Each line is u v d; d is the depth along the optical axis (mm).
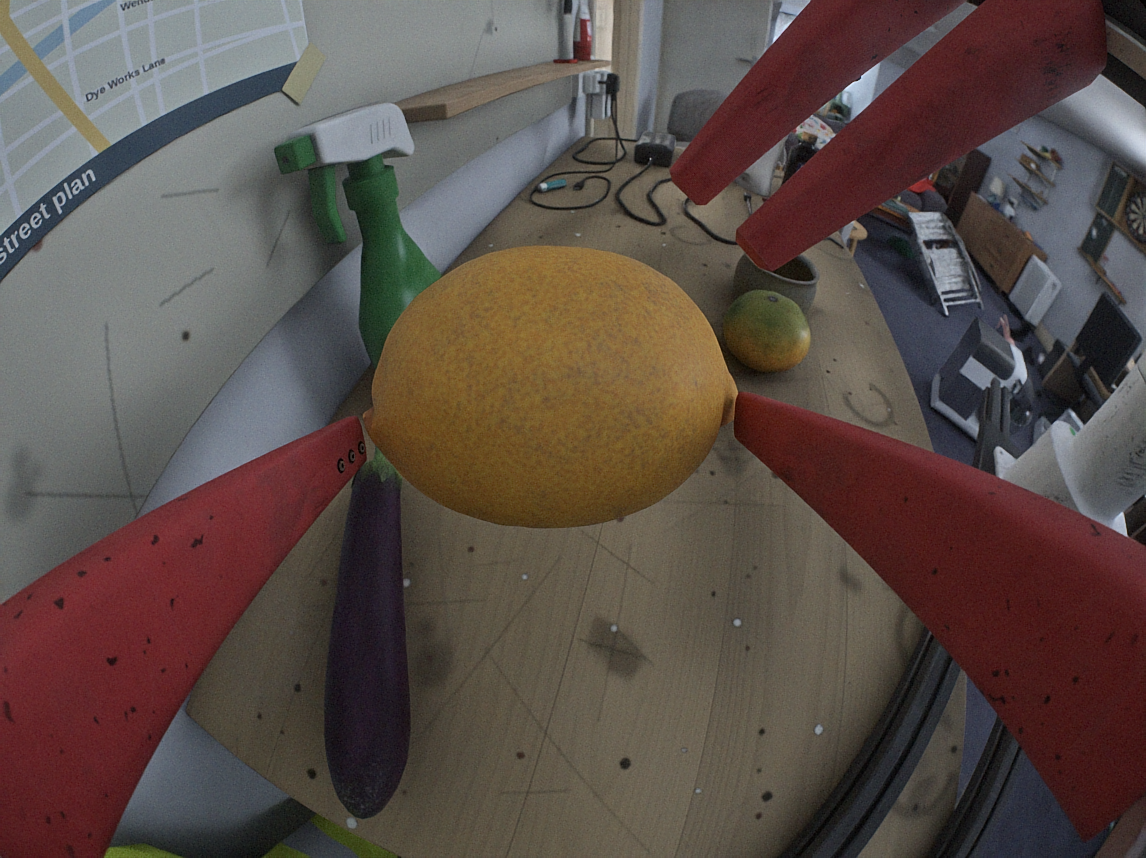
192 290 144
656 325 81
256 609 223
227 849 166
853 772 155
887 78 2792
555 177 643
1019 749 113
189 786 154
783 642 218
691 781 173
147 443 135
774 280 357
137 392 125
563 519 91
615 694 206
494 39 314
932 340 1841
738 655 215
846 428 67
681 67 2162
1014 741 117
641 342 79
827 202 57
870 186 53
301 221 202
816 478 72
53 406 80
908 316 1964
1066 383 1557
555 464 80
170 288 130
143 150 85
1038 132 1405
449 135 320
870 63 54
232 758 209
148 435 135
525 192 597
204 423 197
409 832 152
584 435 79
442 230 423
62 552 85
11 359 55
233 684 190
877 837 128
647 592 241
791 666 208
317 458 82
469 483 84
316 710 190
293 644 213
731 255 482
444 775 175
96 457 106
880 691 189
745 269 379
